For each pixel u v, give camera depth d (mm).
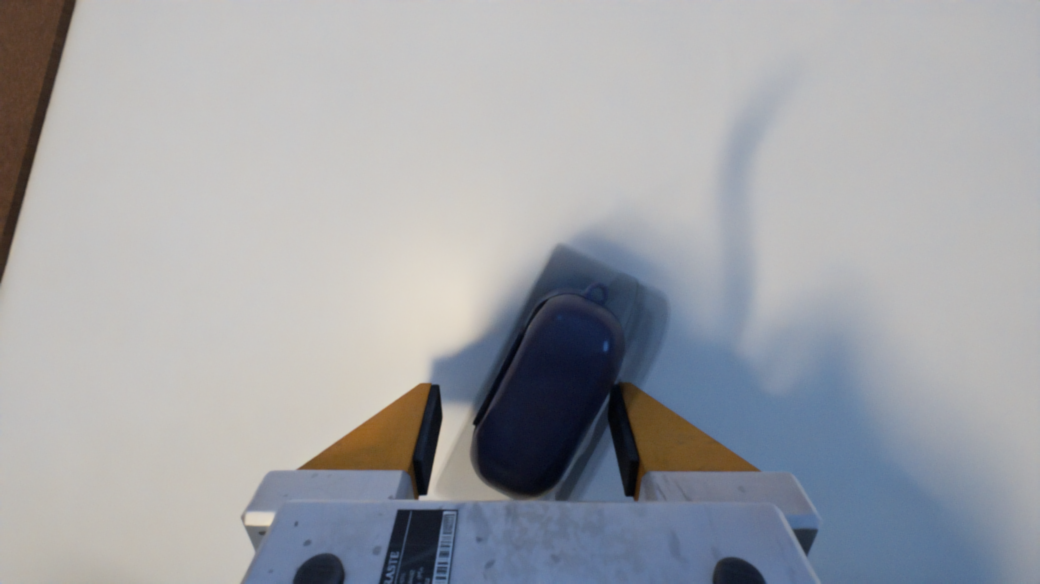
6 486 179
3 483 179
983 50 140
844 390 150
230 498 172
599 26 148
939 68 141
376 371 163
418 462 100
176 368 170
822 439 152
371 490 89
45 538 180
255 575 62
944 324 146
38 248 171
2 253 170
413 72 154
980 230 143
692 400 155
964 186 143
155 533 175
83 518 177
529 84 152
